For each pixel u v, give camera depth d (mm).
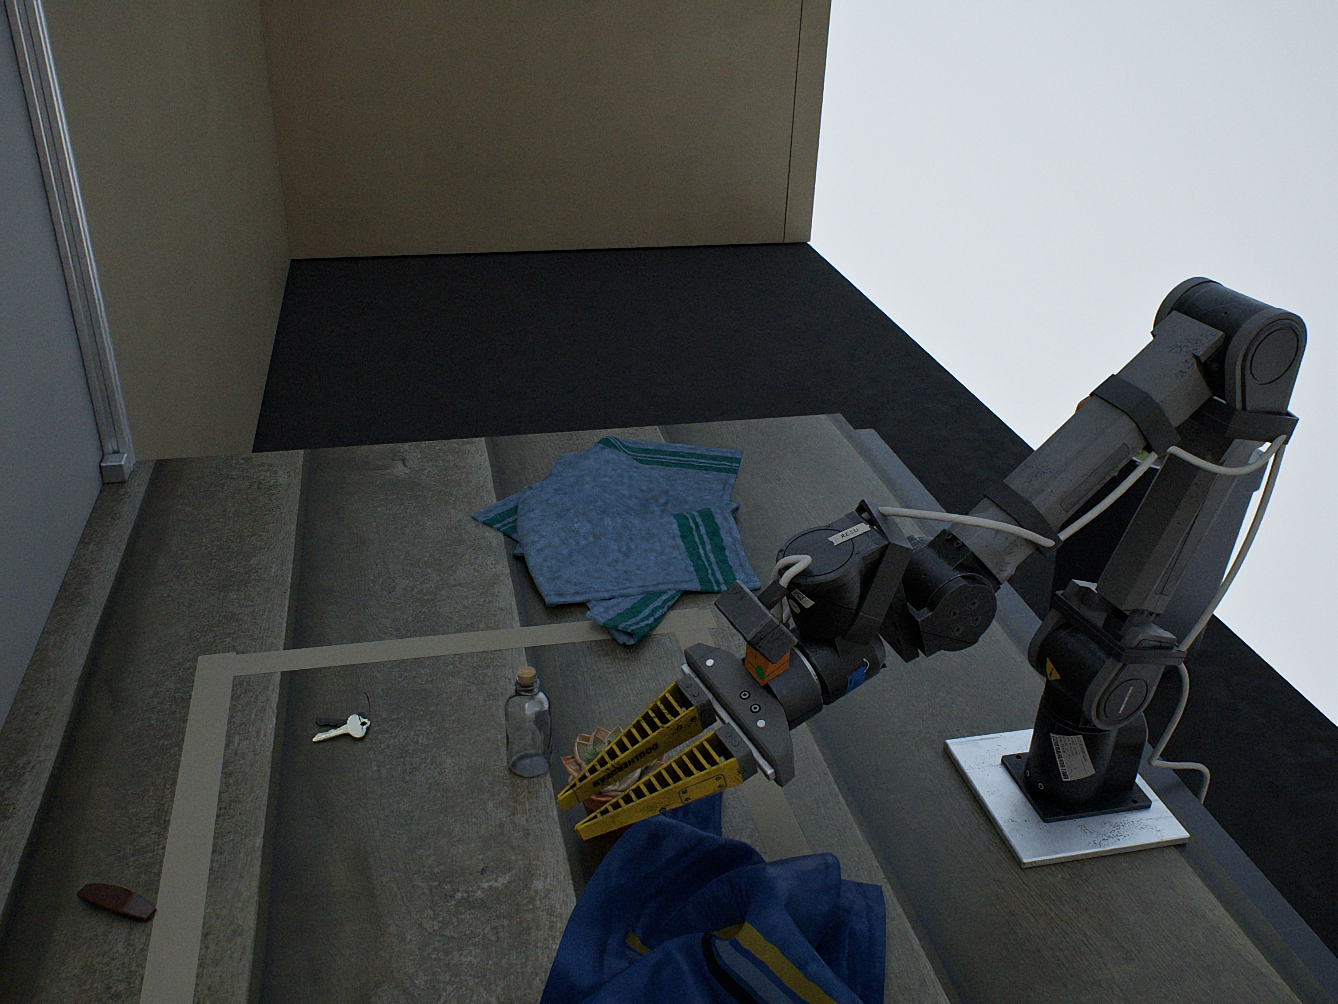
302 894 902
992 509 845
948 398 3637
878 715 1112
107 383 1439
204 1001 817
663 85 4613
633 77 4575
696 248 4955
